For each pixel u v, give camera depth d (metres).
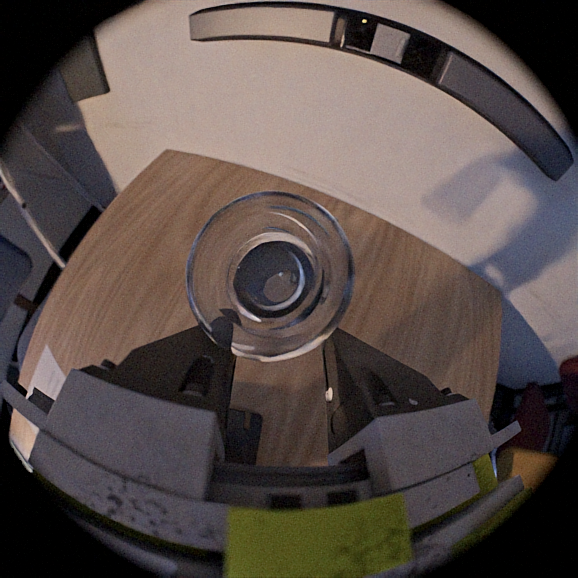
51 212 0.832
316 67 0.228
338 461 0.059
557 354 0.422
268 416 0.286
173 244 0.380
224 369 0.060
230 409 0.277
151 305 0.332
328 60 0.211
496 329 0.371
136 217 0.399
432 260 0.421
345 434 0.060
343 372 0.073
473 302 0.392
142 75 0.283
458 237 0.381
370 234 0.427
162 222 0.398
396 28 0.100
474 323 0.372
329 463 0.065
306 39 0.148
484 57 0.096
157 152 0.528
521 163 0.181
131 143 0.518
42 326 0.277
